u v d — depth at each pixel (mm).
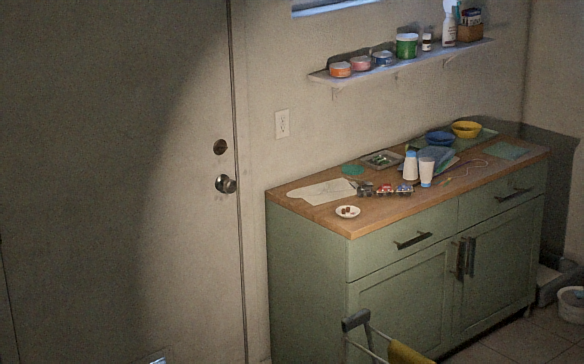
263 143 3239
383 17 3462
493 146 3630
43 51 2575
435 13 3657
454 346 3602
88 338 2977
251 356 3508
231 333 3417
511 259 3713
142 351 3149
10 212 2654
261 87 3156
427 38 3527
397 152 3643
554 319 3954
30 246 2732
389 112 3647
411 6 3549
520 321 3946
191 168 3056
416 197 3210
